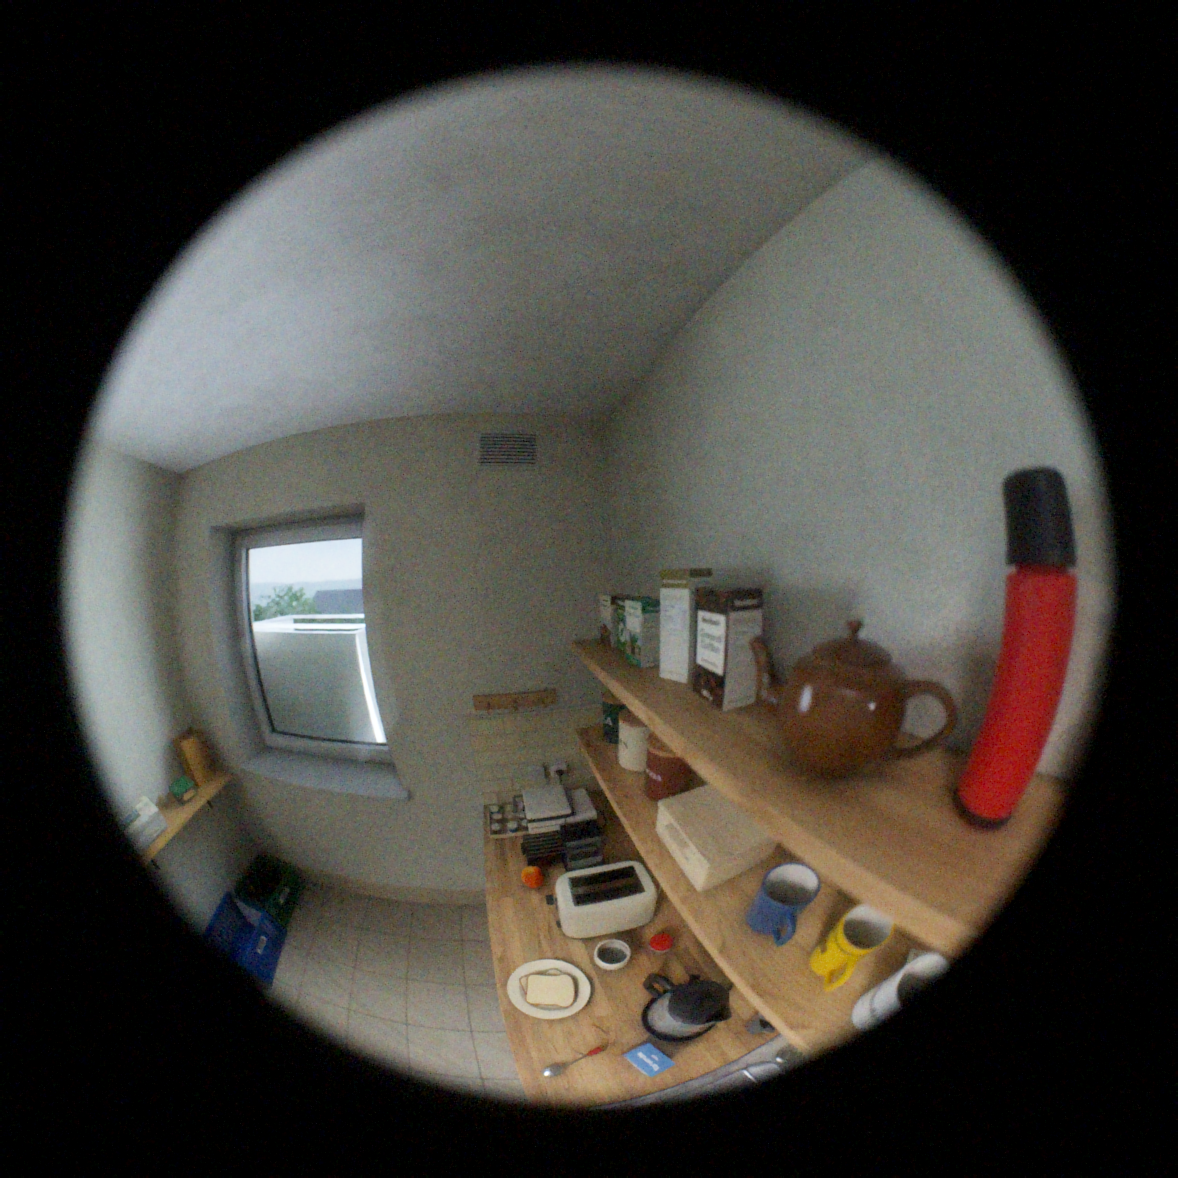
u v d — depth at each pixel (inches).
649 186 6.90
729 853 11.14
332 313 13.03
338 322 14.50
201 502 22.94
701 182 5.74
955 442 5.11
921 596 7.97
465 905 38.19
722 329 17.72
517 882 25.22
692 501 25.78
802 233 6.65
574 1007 7.34
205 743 19.79
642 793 21.82
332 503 33.71
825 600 13.58
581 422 44.16
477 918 35.06
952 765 4.18
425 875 37.03
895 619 9.33
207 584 24.73
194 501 21.97
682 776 19.96
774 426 15.71
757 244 10.14
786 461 15.37
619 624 29.22
